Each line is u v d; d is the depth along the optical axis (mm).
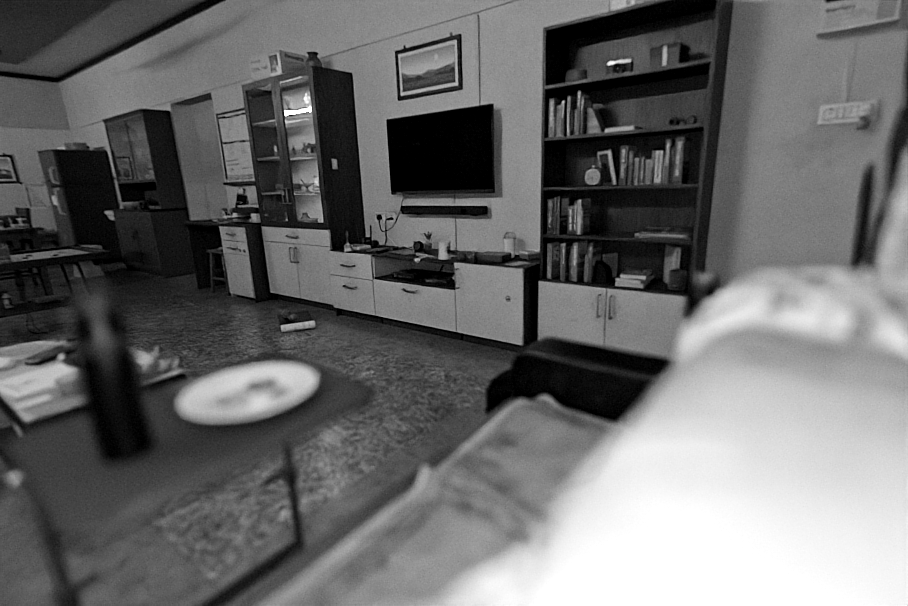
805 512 290
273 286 4550
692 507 290
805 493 307
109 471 704
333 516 1588
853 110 2080
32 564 1438
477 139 3159
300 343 3340
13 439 802
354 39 3732
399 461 1884
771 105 2257
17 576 1396
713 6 2265
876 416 396
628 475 335
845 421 393
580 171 2876
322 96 3648
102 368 684
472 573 785
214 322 3949
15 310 3479
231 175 5274
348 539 875
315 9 3917
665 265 2655
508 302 2881
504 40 2993
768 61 2228
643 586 235
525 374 1414
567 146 2890
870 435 370
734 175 2408
